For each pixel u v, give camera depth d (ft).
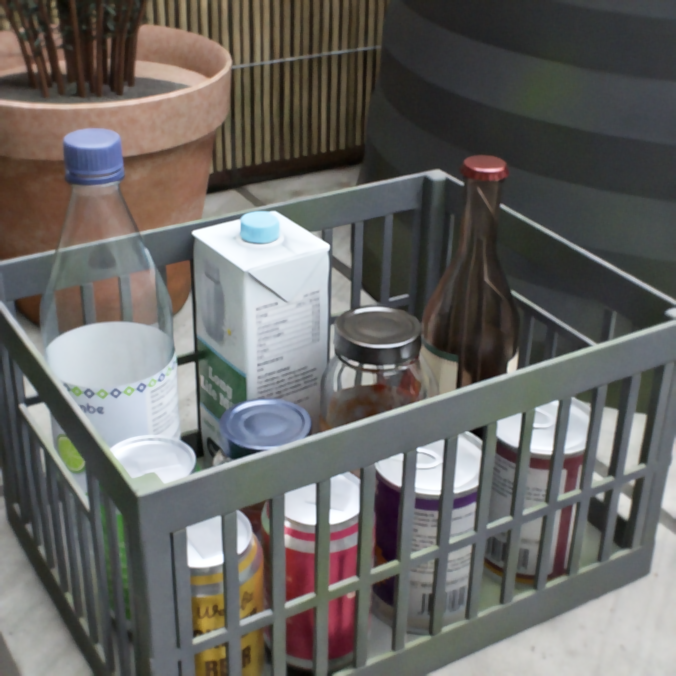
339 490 2.204
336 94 4.513
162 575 1.834
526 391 2.101
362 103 4.682
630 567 2.543
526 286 3.199
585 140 2.978
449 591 2.344
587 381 2.181
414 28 3.385
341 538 2.117
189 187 3.359
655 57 2.842
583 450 2.360
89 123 3.014
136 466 2.258
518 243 2.706
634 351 2.216
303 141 4.542
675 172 2.915
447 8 3.211
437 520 2.148
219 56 3.481
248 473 1.835
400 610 2.187
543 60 2.998
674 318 2.273
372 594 2.433
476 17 3.118
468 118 3.198
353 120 4.615
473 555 2.235
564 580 2.432
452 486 2.109
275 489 1.881
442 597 2.237
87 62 3.471
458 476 2.283
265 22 4.236
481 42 3.126
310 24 4.398
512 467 2.385
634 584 2.576
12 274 2.438
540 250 2.642
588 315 3.127
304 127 4.512
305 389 2.669
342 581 2.079
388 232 2.923
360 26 4.449
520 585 2.512
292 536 2.118
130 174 3.167
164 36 3.668
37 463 2.292
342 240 4.121
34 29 3.201
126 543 1.852
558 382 2.138
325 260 2.546
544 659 2.371
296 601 2.031
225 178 4.500
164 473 2.240
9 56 3.613
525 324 2.757
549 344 2.696
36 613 2.453
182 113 3.137
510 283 3.230
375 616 2.435
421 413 1.982
